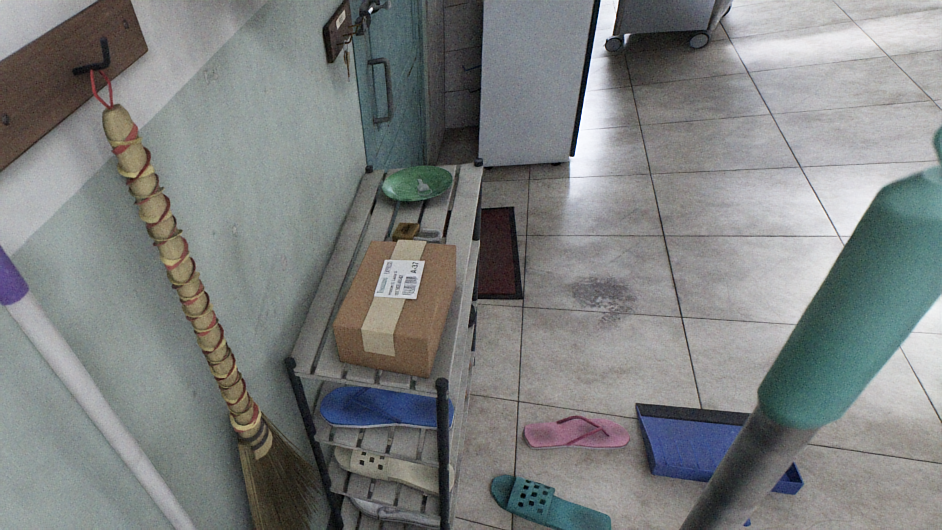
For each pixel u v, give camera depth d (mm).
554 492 1271
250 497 779
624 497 1215
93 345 494
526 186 2158
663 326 1501
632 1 2559
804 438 278
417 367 790
